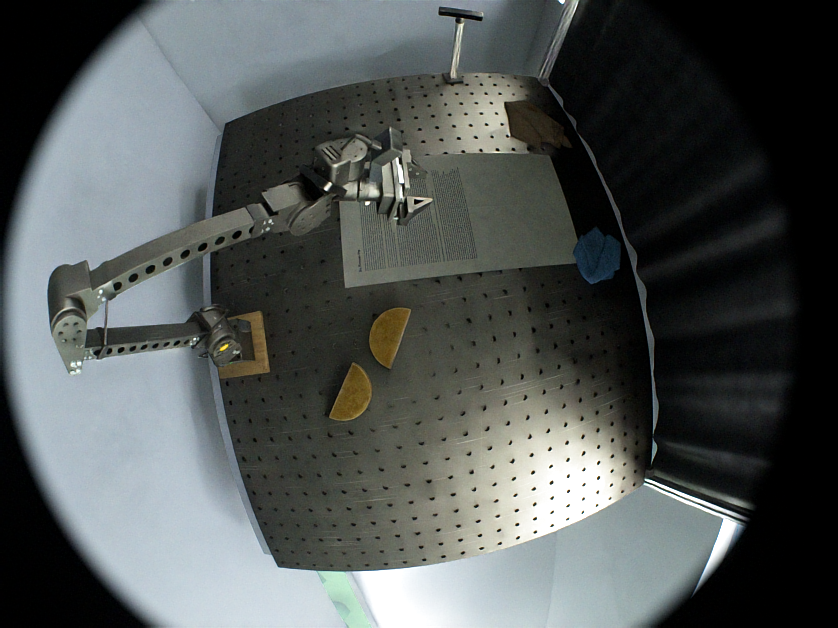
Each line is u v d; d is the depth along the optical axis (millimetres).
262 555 923
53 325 156
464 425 707
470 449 698
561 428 698
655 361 702
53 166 247
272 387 728
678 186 470
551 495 670
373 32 929
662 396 662
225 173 821
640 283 930
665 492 524
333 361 735
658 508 725
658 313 673
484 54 1118
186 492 685
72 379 362
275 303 757
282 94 1196
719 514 249
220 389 732
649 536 717
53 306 158
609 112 626
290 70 1051
